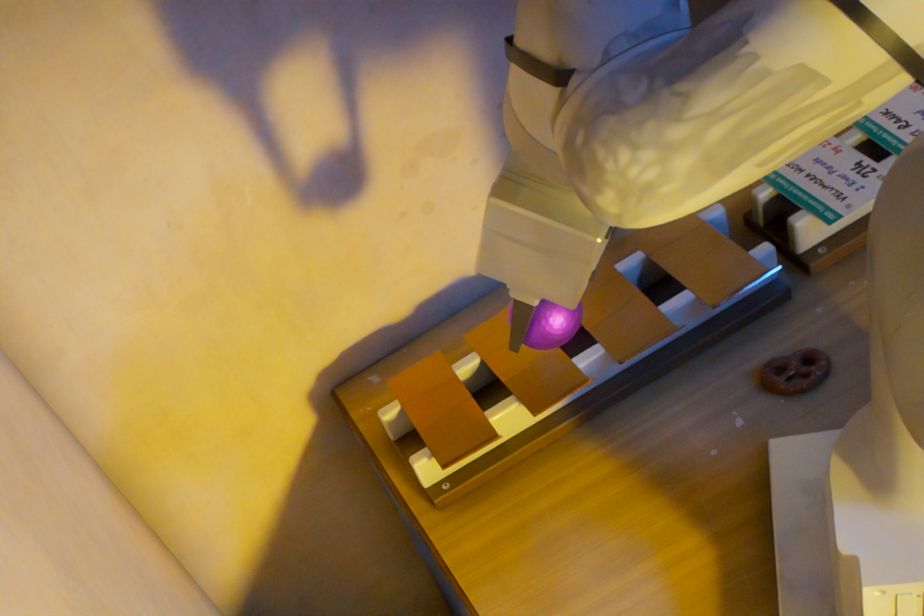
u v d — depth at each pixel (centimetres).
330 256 91.9
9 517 64.7
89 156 80.1
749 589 74.3
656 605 76.5
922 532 61.7
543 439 86.8
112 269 86.5
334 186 87.8
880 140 84.2
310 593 118.7
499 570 83.2
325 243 90.9
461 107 86.7
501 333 89.8
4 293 85.0
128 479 100.7
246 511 107.9
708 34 38.7
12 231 81.9
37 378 90.8
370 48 81.3
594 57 41.9
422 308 98.4
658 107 40.2
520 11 45.6
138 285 88.1
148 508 103.7
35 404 88.0
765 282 85.2
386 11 79.9
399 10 80.2
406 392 90.7
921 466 59.3
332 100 83.0
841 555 63.3
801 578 71.3
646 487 81.8
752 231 90.5
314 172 86.4
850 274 84.4
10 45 73.6
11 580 58.7
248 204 86.5
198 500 105.0
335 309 95.5
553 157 49.2
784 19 36.9
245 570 113.3
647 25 40.9
